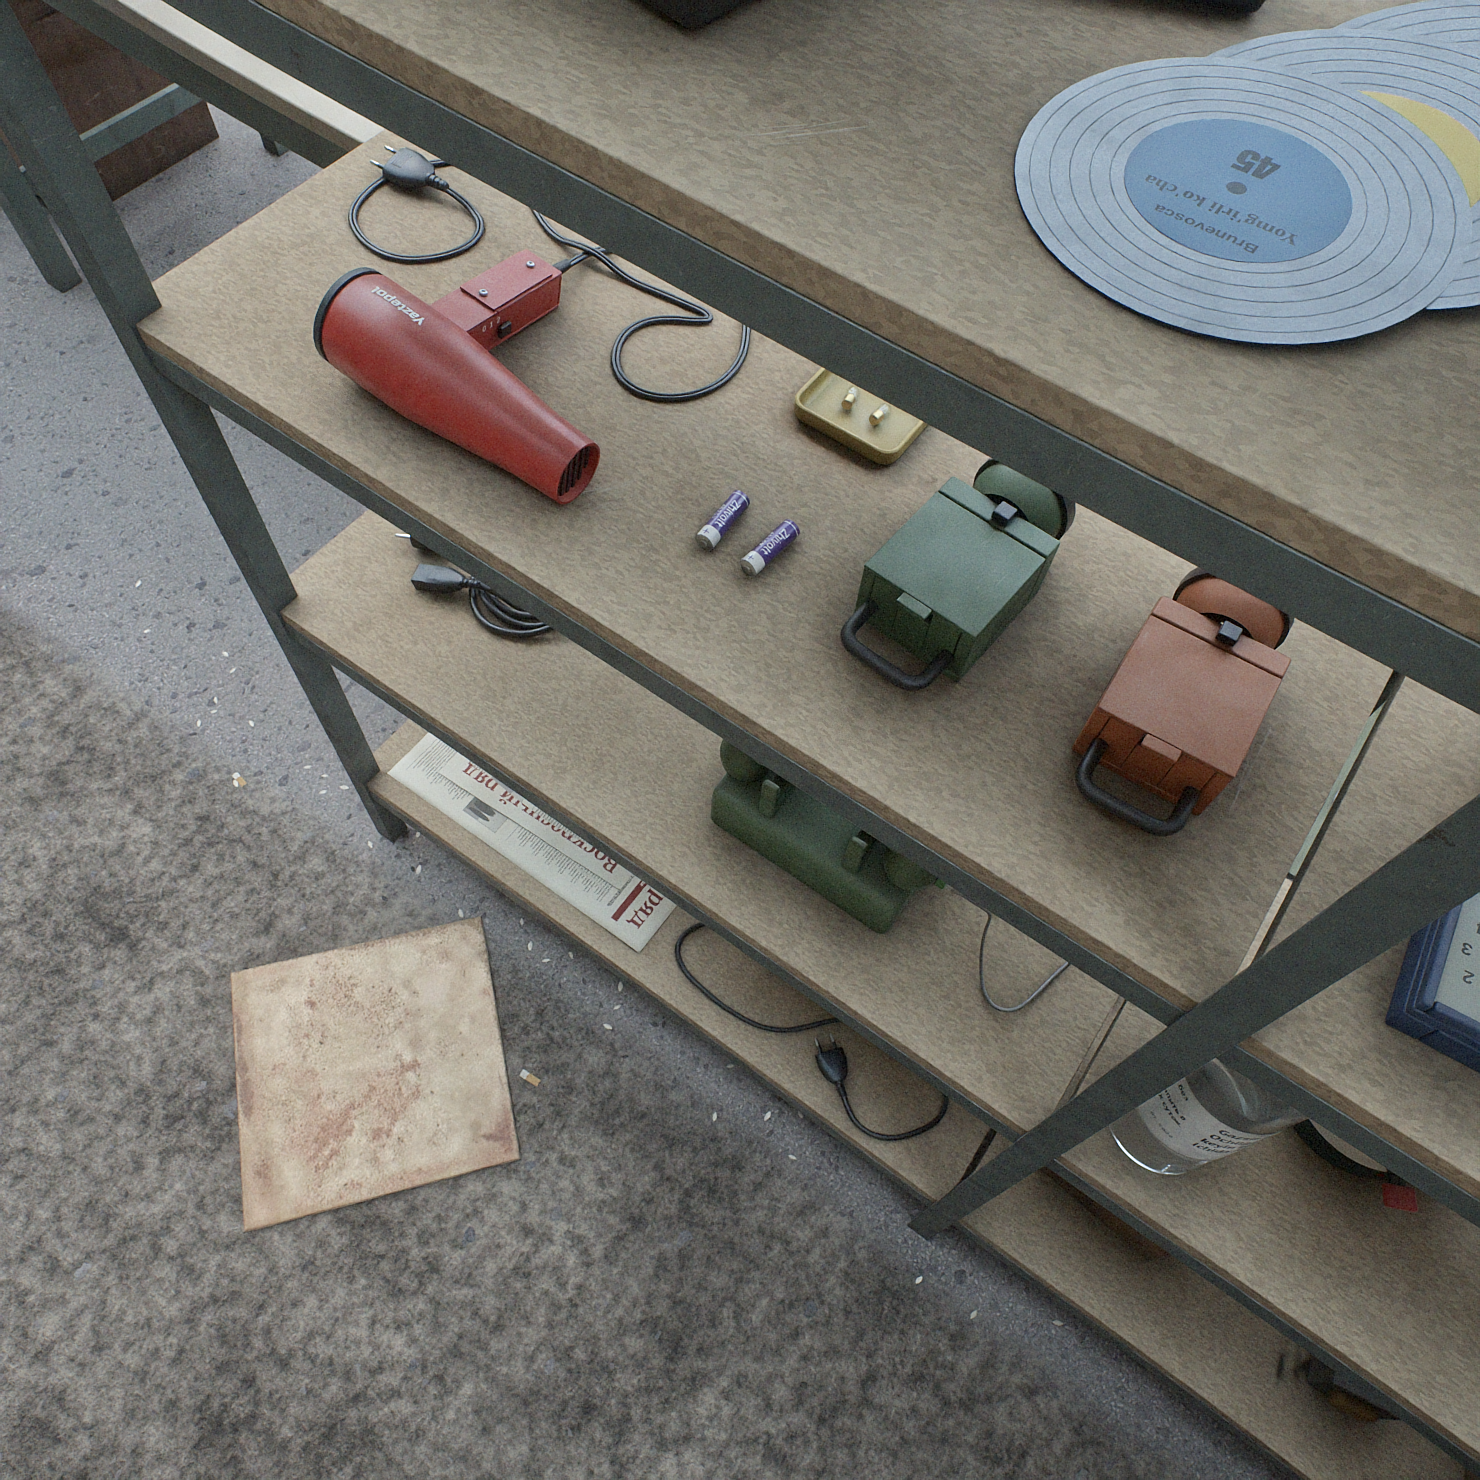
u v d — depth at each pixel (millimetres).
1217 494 405
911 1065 1025
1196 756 675
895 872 981
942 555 740
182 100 2195
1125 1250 1288
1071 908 682
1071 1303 1271
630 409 861
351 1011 1545
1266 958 580
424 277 917
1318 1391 1232
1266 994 603
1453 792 734
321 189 962
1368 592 396
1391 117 487
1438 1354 908
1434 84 500
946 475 844
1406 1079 643
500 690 1157
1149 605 795
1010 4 527
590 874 1469
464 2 507
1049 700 753
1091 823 710
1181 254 445
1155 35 520
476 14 503
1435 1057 650
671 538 803
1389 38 516
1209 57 507
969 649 722
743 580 789
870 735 733
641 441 846
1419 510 391
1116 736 700
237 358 864
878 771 721
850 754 726
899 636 761
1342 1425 1219
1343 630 414
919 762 725
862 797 721
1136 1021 1023
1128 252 445
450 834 1491
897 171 466
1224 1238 939
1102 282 436
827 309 451
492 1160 1462
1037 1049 1006
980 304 430
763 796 1008
